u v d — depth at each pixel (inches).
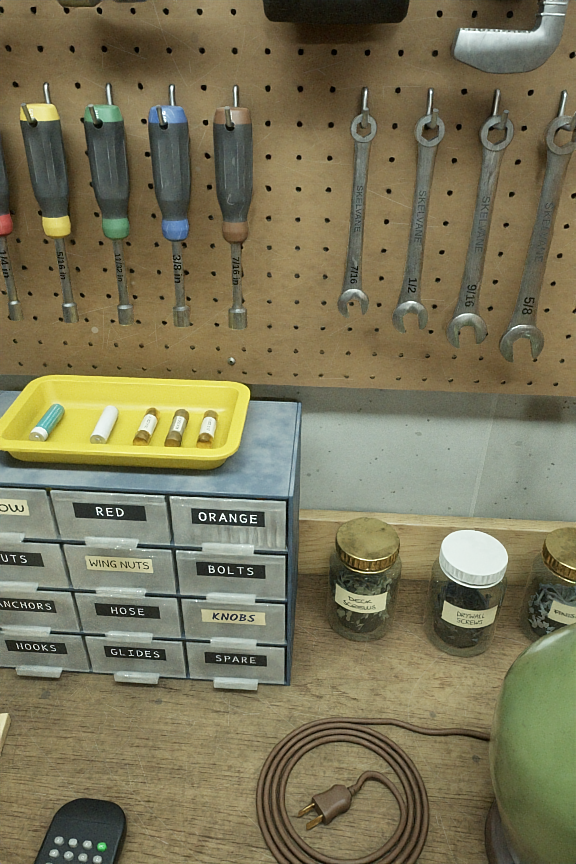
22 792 23.36
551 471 29.06
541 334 23.27
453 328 23.30
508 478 29.42
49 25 20.13
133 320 23.74
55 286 24.77
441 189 21.97
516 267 23.22
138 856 21.66
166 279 24.33
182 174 20.91
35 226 23.57
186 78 20.67
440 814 22.82
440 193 22.04
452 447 28.72
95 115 19.67
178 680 27.18
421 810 22.77
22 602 25.15
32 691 26.71
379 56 20.00
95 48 20.39
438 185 21.90
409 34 19.64
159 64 20.51
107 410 24.52
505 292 23.74
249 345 25.57
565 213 22.12
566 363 25.09
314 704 26.31
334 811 22.42
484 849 21.90
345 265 23.59
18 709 26.04
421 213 21.46
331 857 21.51
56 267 24.36
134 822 22.54
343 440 28.90
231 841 22.06
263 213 22.79
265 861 21.56
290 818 22.68
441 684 27.10
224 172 20.57
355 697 26.58
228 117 19.40
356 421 28.32
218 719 25.74
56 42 20.37
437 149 21.30
